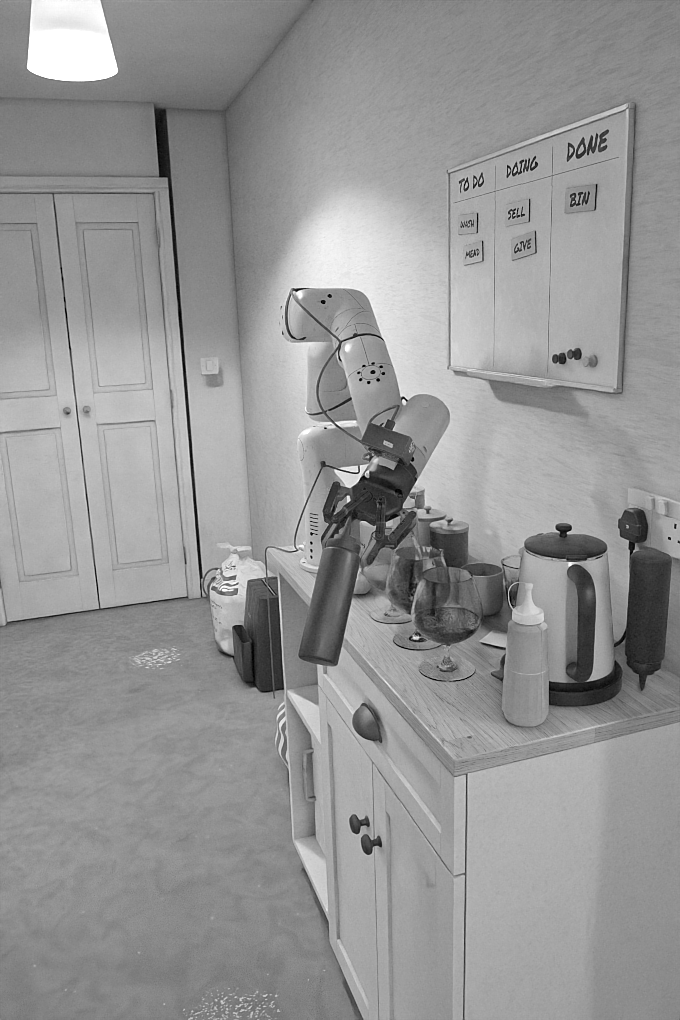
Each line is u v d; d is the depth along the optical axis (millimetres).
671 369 1179
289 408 3279
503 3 1481
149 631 3774
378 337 1290
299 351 3046
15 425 3732
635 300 1236
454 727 1088
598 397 1351
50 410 3767
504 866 1086
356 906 1568
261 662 3102
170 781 2558
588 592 1045
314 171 2638
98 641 3677
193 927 1941
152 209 3710
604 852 1142
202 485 4187
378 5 2010
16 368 3682
